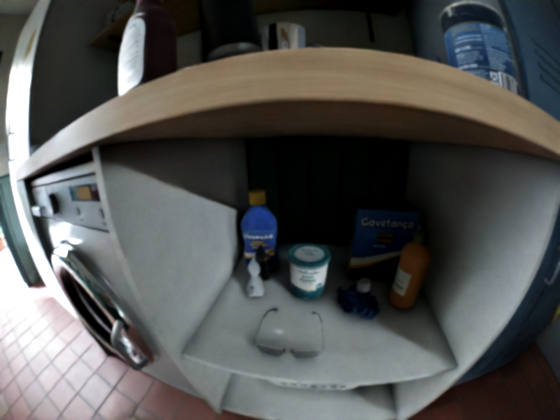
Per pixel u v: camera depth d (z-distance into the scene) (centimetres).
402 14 44.1
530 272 12.5
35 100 29.5
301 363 32.8
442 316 34.7
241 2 16.2
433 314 38.3
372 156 67.8
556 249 15.9
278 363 33.1
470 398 29.8
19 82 25.3
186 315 37.7
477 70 9.6
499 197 21.3
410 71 8.6
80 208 26.7
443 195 41.1
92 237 28.9
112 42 47.1
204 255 46.8
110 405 35.5
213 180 50.6
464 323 25.9
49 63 28.9
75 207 27.1
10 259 99.1
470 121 9.0
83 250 31.9
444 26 10.8
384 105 10.3
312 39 56.6
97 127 13.9
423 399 28.1
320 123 23.9
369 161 68.2
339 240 80.5
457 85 8.0
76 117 51.5
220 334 40.1
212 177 50.0
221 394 48.7
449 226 38.0
